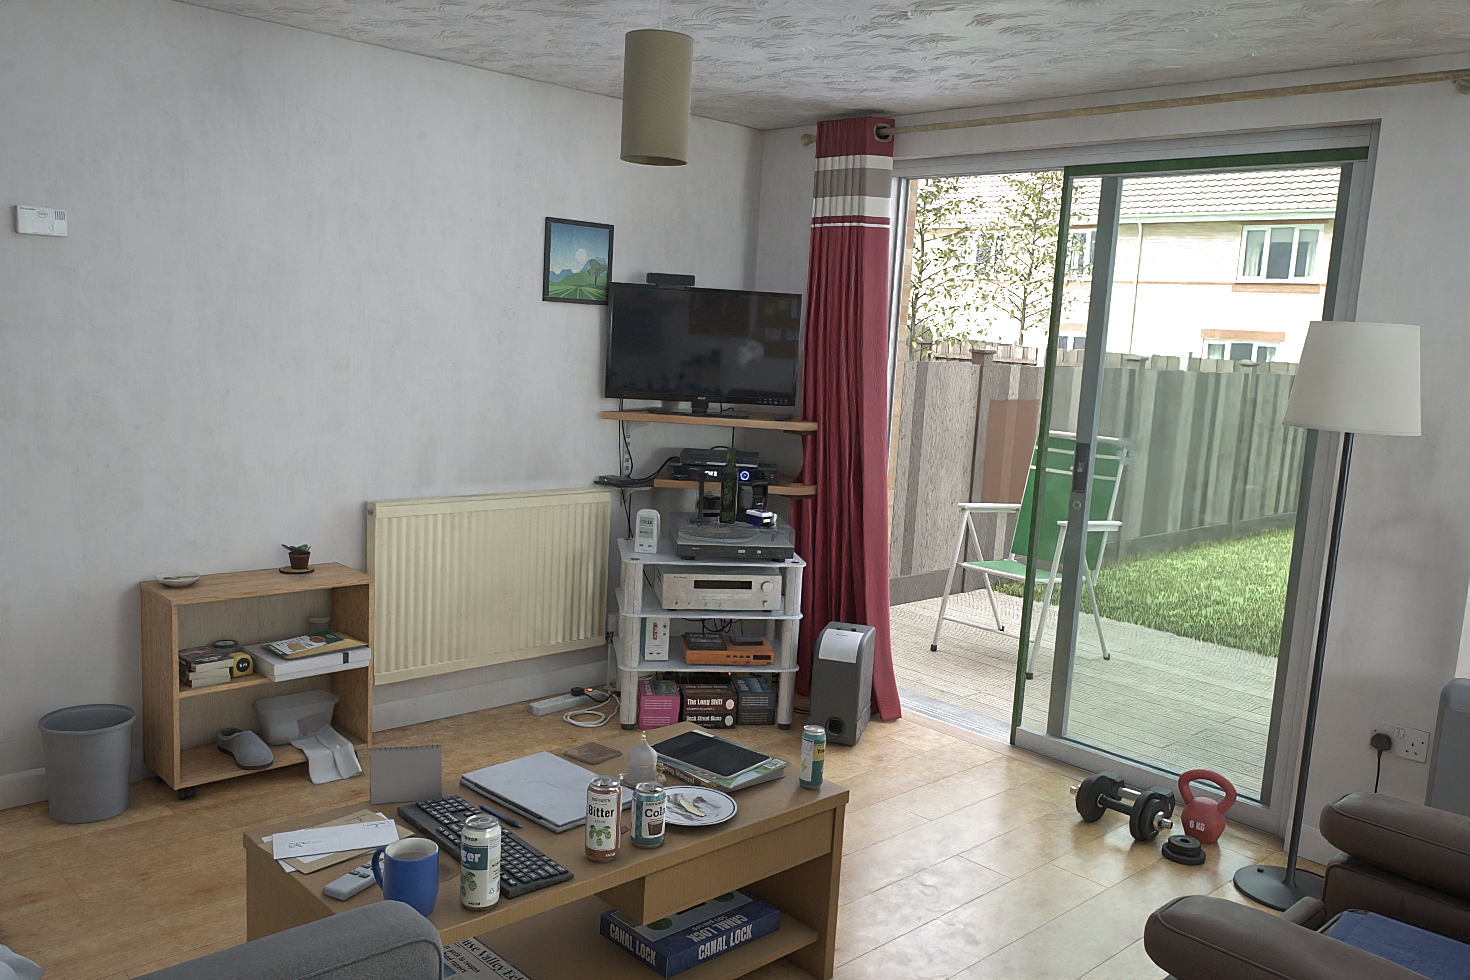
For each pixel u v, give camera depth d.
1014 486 7.052
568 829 2.324
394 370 3.919
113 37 3.210
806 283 4.778
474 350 4.115
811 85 3.938
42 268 3.174
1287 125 3.387
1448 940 2.004
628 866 2.184
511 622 4.283
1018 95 3.907
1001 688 4.984
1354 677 3.345
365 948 1.592
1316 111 3.327
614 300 4.421
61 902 2.809
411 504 3.943
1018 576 5.237
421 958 1.635
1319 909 2.217
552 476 4.420
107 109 3.226
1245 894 3.200
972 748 4.232
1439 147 3.111
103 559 3.385
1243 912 1.771
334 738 3.730
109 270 3.287
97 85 3.201
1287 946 1.681
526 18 3.266
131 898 2.847
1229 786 3.499
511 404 4.251
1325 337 2.966
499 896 2.041
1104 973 2.762
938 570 6.666
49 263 3.184
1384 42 3.000
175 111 3.344
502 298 4.162
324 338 3.739
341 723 3.874
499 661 4.270
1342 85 3.152
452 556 4.075
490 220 4.084
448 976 2.357
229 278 3.512
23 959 1.754
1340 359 2.930
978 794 3.806
